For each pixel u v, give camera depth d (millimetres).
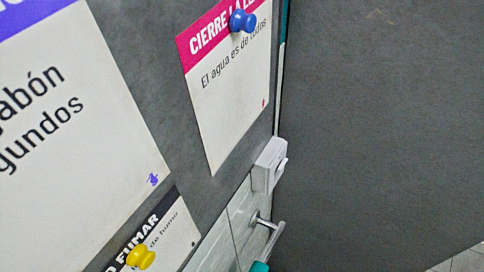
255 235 909
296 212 903
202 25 238
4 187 149
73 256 214
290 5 404
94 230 223
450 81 389
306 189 769
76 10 145
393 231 741
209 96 293
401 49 384
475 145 447
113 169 215
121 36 176
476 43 342
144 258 275
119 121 201
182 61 234
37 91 145
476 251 1673
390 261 880
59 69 150
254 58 352
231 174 448
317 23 407
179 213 341
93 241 227
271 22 354
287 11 414
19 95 138
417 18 348
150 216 287
